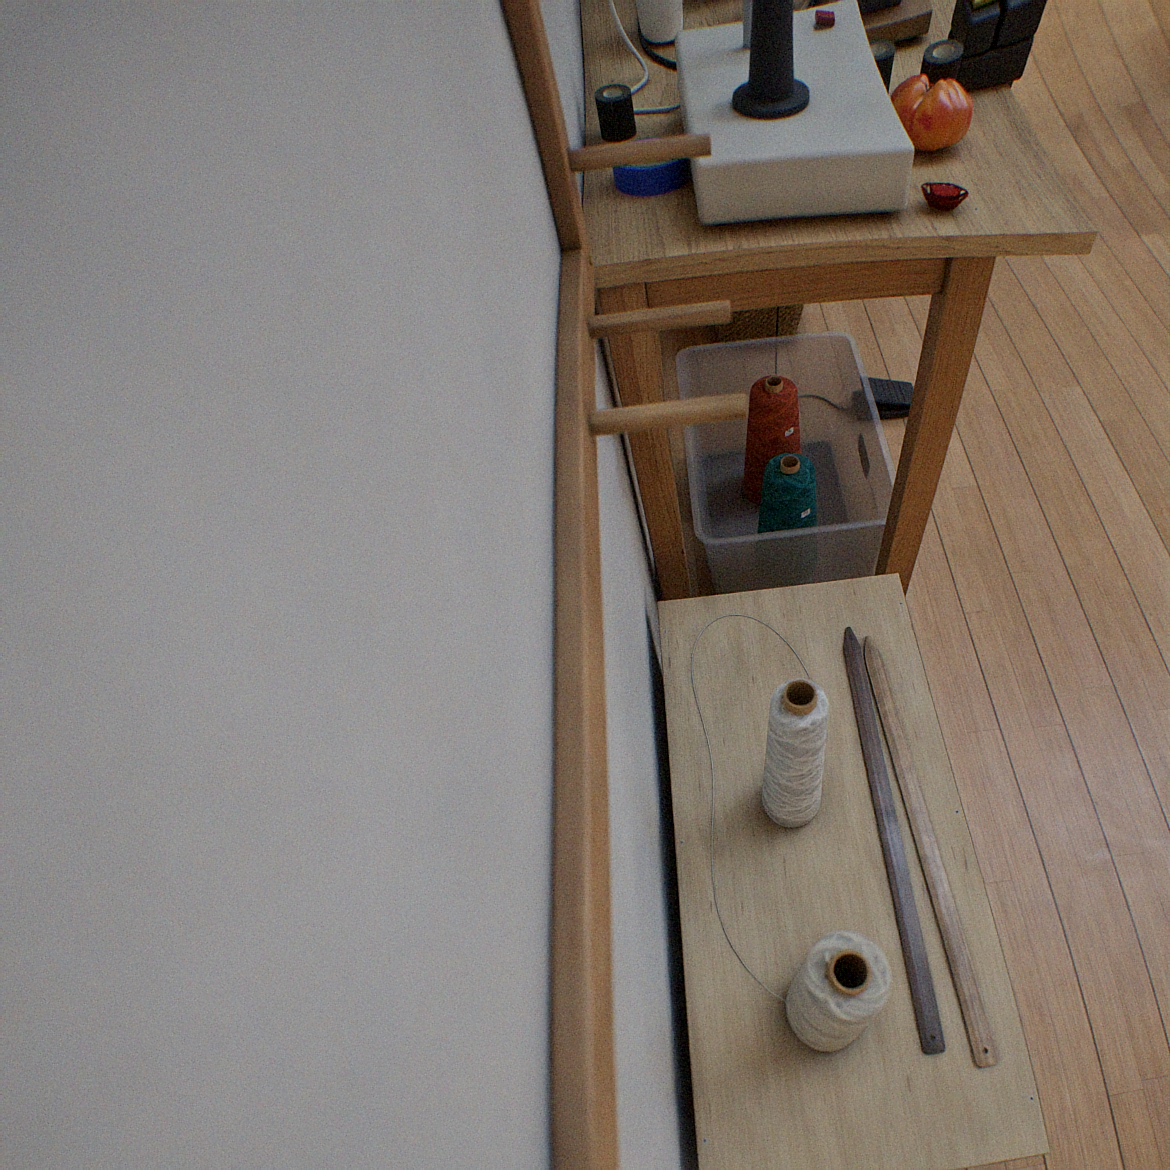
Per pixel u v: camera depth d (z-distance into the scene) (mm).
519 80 522
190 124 156
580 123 911
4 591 99
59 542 106
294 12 213
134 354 125
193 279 143
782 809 877
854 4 865
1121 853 1315
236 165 165
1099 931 1255
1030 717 1449
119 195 133
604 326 629
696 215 812
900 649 1044
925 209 801
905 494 1183
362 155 230
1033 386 1891
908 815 924
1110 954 1236
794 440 1598
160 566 126
